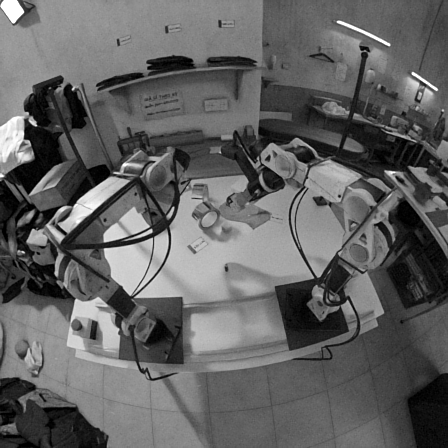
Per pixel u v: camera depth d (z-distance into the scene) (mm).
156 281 569
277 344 413
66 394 621
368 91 1973
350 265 252
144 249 659
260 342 434
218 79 1025
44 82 276
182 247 663
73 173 942
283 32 1444
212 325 473
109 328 447
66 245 146
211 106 1153
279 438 562
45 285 1136
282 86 2084
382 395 596
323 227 705
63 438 273
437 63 1089
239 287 553
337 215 1786
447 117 1858
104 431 509
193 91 1076
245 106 1201
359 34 1244
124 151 1290
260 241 671
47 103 592
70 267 177
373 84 1851
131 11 525
